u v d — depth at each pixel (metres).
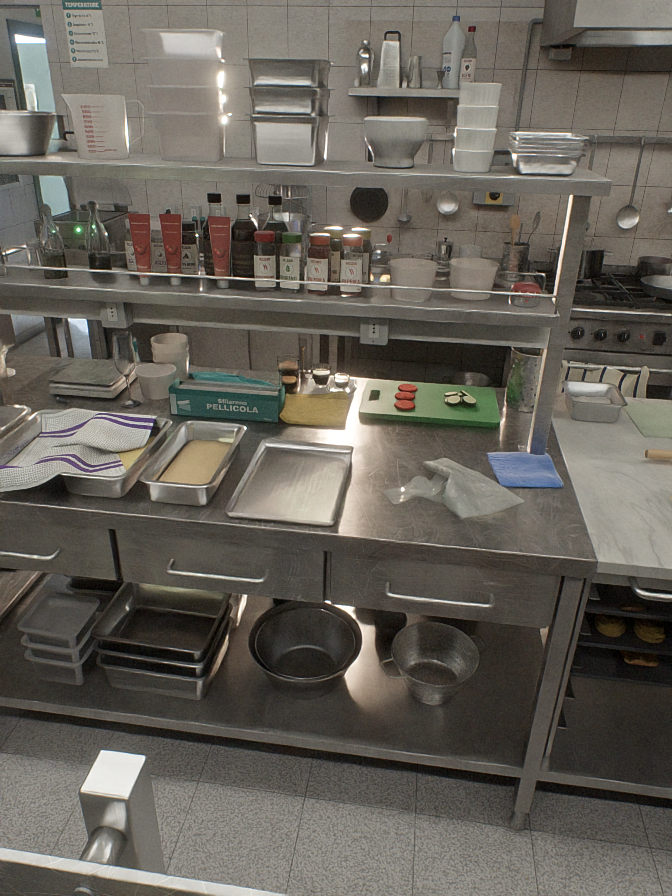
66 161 1.480
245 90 3.482
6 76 4.716
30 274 1.726
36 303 1.743
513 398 2.002
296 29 3.327
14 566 1.611
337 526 1.448
